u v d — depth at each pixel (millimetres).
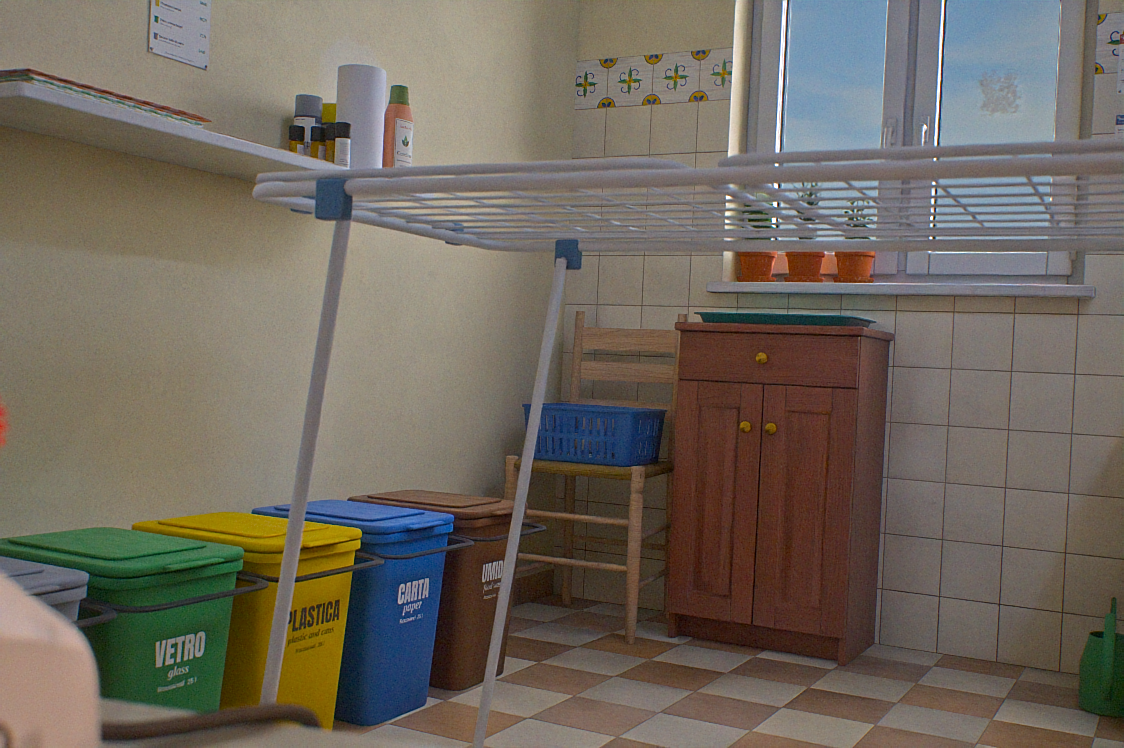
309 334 2618
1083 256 3089
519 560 3483
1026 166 883
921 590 3136
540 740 2240
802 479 2963
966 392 3088
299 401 2599
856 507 2952
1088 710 2615
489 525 2574
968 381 3086
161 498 2265
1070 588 2963
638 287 3539
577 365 3510
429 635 2412
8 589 329
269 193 1212
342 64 2673
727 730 2358
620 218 1357
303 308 2596
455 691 2544
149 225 2208
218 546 1918
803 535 2960
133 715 478
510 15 3296
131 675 1731
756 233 1518
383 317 2851
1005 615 3035
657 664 2858
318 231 2628
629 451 3129
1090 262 2951
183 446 2308
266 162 2172
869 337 2984
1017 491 3025
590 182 1047
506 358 3364
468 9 3111
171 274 2261
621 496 3556
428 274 3007
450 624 2537
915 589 3143
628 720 2394
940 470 3117
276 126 2495
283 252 2532
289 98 2526
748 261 3353
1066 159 871
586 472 3108
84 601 1694
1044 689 2796
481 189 1100
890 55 3311
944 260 3235
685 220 3469
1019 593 3020
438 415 3077
